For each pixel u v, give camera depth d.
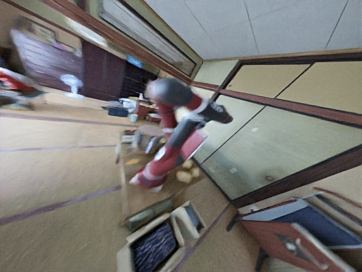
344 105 0.765
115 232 0.710
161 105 0.444
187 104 0.310
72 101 2.314
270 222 0.750
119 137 0.855
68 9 0.931
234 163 1.373
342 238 0.623
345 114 0.747
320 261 0.551
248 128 1.267
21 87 1.372
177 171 0.745
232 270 0.760
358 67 0.731
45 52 2.115
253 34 0.960
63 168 0.959
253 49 1.145
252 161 1.209
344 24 0.631
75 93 2.598
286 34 0.835
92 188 0.900
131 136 0.934
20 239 0.553
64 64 2.353
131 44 1.296
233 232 1.015
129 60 2.822
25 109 1.462
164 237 0.682
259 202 1.122
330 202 0.735
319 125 0.848
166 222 0.771
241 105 1.383
